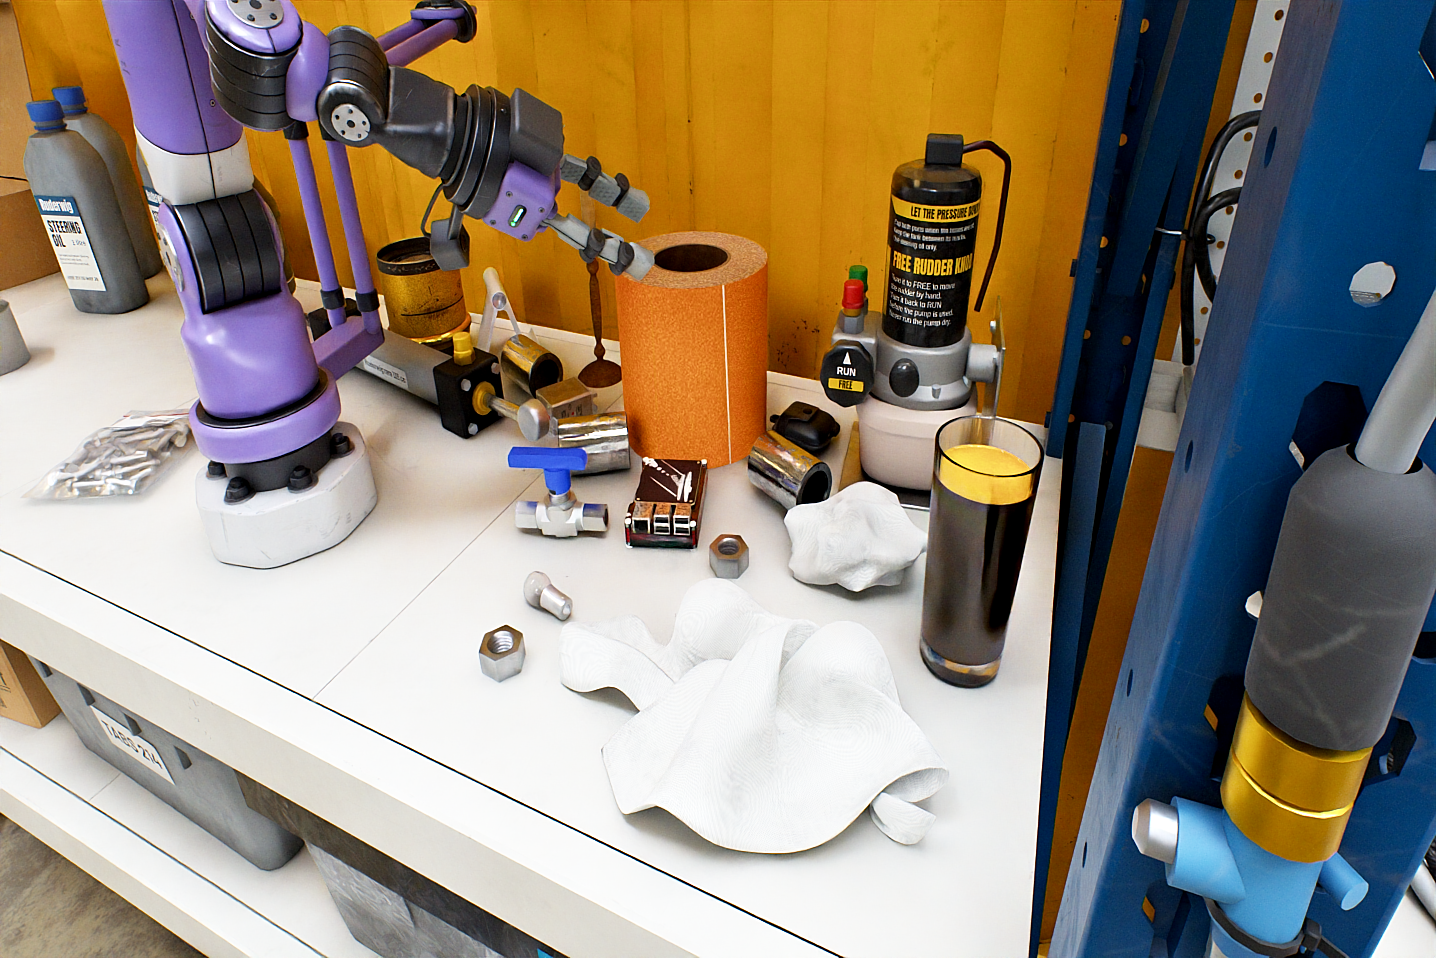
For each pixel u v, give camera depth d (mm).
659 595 627
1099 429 759
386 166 1208
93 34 1420
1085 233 690
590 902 432
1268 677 199
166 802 864
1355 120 171
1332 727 190
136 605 629
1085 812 333
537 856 449
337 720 531
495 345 1024
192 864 812
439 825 474
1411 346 163
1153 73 672
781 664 510
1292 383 194
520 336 915
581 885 434
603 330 1187
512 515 719
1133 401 725
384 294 960
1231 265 227
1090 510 754
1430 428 186
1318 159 176
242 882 795
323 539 676
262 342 633
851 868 439
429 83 486
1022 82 831
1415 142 168
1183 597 227
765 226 1013
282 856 800
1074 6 786
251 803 652
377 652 582
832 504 647
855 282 695
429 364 852
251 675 565
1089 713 1058
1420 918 327
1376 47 165
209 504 650
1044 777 743
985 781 482
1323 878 218
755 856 446
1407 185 171
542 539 689
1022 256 896
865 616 602
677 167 999
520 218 520
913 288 663
